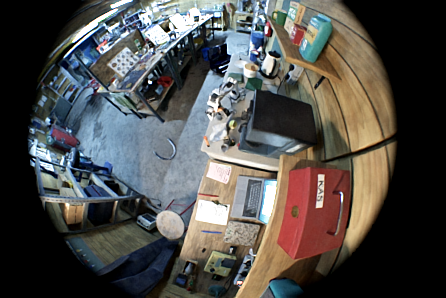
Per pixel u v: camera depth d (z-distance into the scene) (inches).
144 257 20.03
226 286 13.72
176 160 61.19
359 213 3.39
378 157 3.25
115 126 75.99
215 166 29.56
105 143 70.21
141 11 116.49
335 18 5.86
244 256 18.44
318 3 7.72
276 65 29.53
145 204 51.23
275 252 6.39
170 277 16.60
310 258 4.90
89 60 60.66
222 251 19.74
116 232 26.41
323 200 5.42
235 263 17.65
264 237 7.62
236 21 115.16
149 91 72.29
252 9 101.40
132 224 38.07
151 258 21.74
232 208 24.28
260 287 4.36
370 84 4.12
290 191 8.45
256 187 25.79
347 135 8.08
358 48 4.32
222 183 27.67
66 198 12.39
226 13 118.14
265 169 29.13
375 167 3.38
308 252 3.79
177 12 121.27
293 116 13.80
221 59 84.69
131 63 47.78
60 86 81.00
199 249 20.30
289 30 14.47
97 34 105.09
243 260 17.87
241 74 34.40
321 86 13.98
